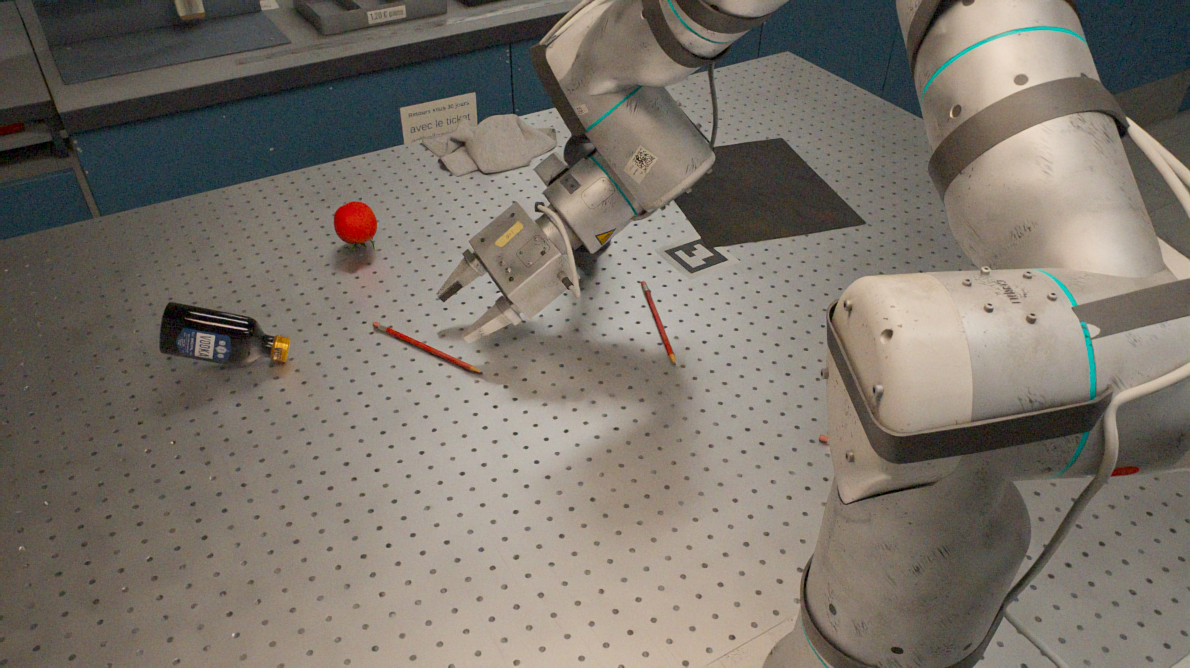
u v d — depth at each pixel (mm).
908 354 453
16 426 1005
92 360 1093
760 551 881
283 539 887
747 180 1451
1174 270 495
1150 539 898
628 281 1232
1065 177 512
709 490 941
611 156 985
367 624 814
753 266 1263
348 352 1109
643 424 1016
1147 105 3518
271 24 1818
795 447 991
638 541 889
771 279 1239
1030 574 588
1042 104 529
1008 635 812
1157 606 838
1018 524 549
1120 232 498
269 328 1144
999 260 545
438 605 830
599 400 1046
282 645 797
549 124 1604
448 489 939
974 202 544
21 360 1092
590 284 1226
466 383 1067
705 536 894
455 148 1514
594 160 1068
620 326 1155
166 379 1067
